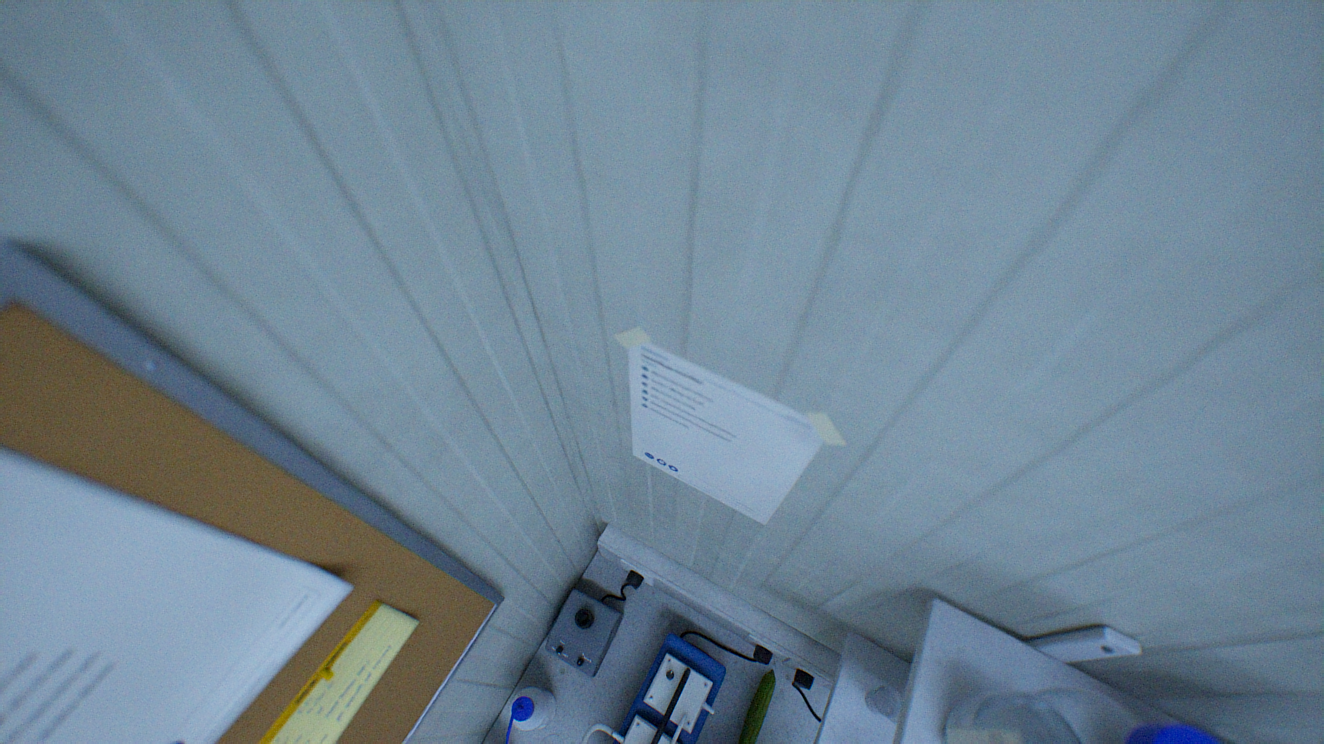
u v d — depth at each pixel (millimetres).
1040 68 200
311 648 474
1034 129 215
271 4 261
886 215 277
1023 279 266
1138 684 521
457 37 332
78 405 249
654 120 305
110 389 258
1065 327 274
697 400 533
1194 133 192
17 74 199
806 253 323
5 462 233
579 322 535
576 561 1209
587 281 470
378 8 308
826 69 238
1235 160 192
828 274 326
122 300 255
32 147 209
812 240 313
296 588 422
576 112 330
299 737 510
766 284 360
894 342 342
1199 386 262
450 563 637
